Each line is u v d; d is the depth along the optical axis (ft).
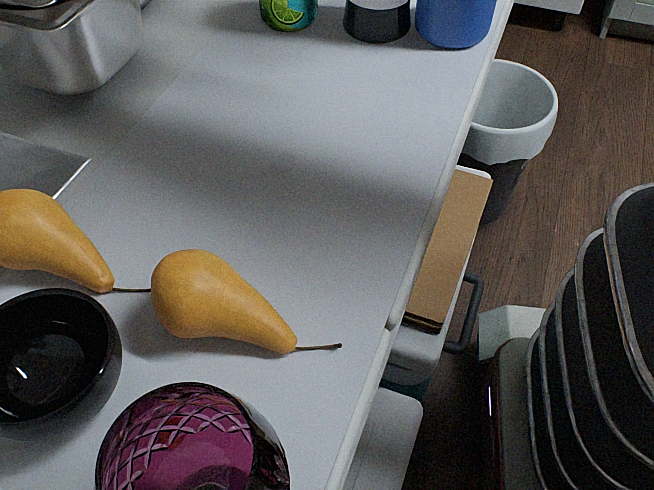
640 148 5.316
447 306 2.646
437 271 2.766
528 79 4.293
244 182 1.723
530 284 4.416
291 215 1.642
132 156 1.796
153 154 1.801
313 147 1.813
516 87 4.400
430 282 2.729
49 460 1.230
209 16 2.285
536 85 4.256
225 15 2.288
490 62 2.153
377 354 1.382
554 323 2.853
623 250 2.156
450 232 2.911
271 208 1.659
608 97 5.767
